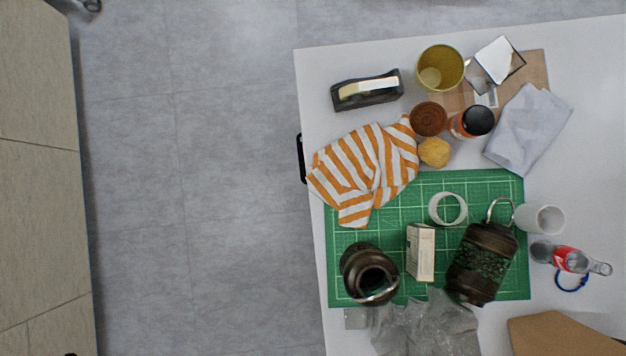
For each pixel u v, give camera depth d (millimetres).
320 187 746
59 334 1203
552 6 1527
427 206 748
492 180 750
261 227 1490
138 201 1494
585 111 759
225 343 1472
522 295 741
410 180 735
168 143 1504
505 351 739
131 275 1483
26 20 1214
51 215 1227
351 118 758
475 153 755
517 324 709
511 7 1527
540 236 748
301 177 858
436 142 695
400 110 758
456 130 713
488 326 741
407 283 742
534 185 753
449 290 683
